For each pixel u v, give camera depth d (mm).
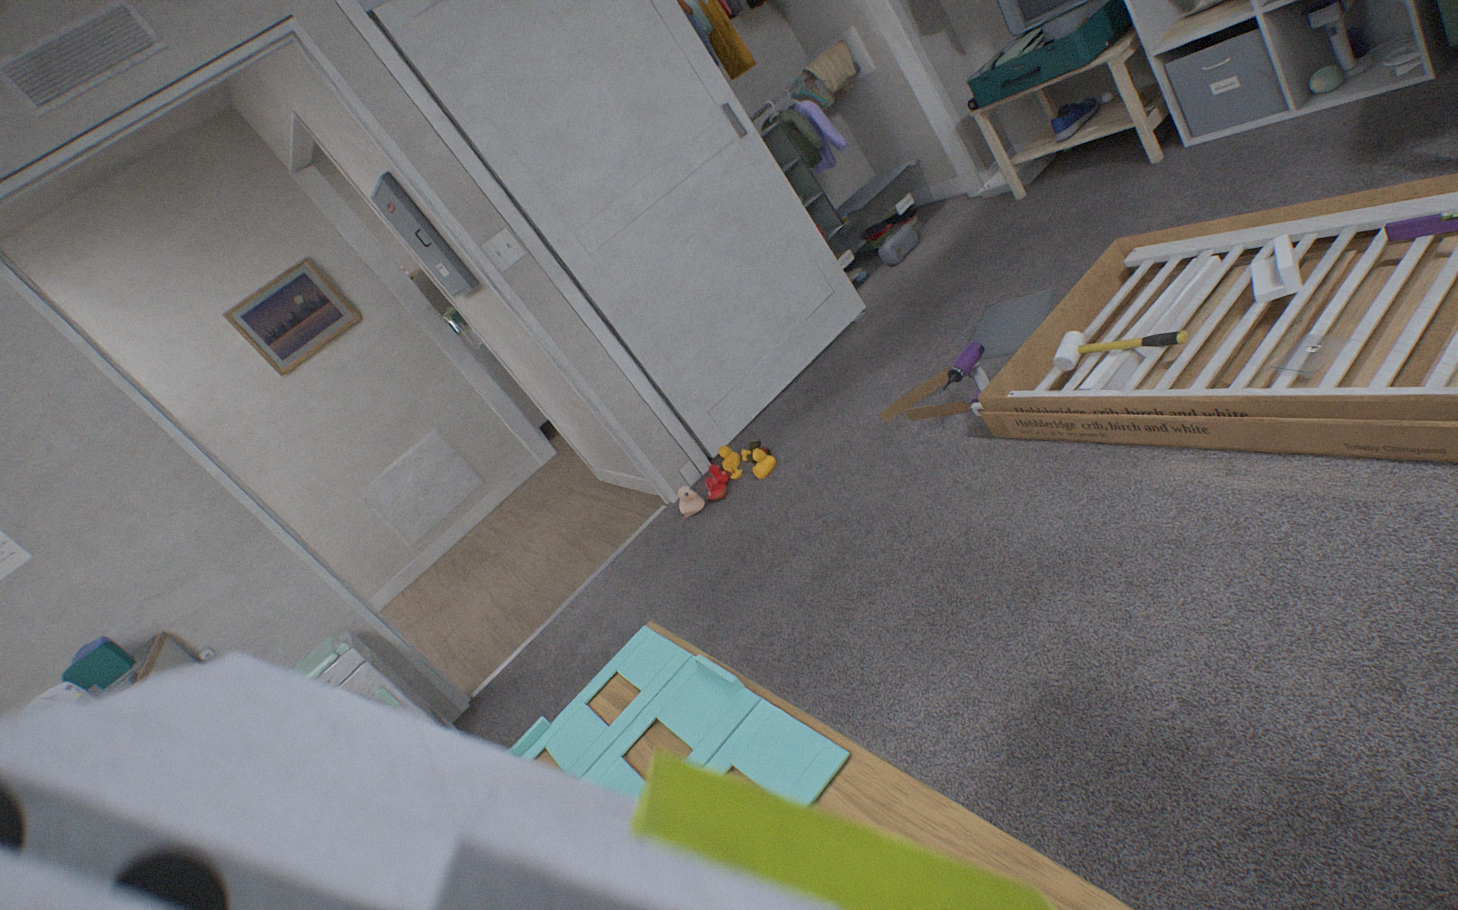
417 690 2784
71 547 2306
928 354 2930
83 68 2265
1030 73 3108
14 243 3662
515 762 73
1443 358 1445
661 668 887
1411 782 1056
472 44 2803
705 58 3231
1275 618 1346
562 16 2952
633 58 3092
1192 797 1200
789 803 55
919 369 2877
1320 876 1034
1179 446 1793
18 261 3672
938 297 3299
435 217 2787
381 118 2652
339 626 2656
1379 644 1216
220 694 65
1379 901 980
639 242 3136
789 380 3492
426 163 2726
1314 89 2661
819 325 3556
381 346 4430
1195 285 2129
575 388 3044
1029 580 1745
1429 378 1429
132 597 2380
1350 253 1939
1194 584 1491
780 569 2371
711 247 3290
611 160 3066
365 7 2622
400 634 2778
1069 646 1546
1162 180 2927
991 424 2226
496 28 2840
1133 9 2834
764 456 2915
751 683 784
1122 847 1202
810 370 3499
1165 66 2907
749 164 3359
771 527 2602
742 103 4157
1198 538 1568
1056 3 3368
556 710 2490
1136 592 1554
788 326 3487
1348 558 1354
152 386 3936
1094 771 1320
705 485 3185
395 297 4454
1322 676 1228
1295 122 2680
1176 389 1798
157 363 3941
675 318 3225
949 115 3838
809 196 3955
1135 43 2980
